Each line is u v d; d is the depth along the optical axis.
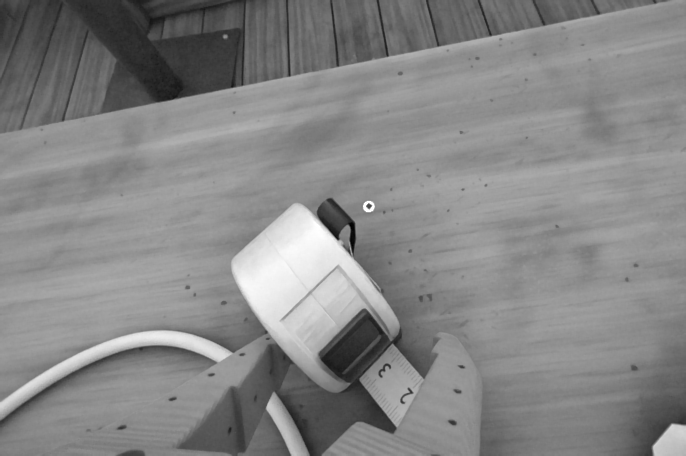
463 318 0.119
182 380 0.124
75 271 0.147
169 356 0.128
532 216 0.129
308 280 0.079
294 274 0.080
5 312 0.144
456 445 0.057
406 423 0.062
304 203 0.144
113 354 0.131
